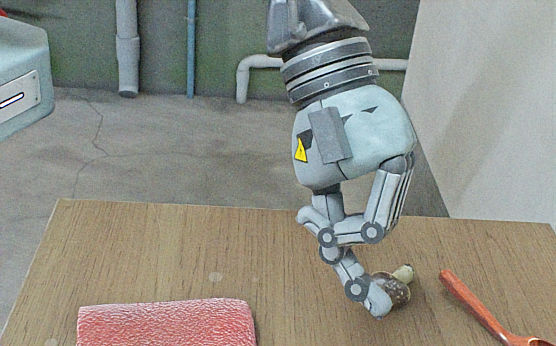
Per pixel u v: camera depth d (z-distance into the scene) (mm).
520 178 827
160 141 2369
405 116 425
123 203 698
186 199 2094
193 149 2343
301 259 647
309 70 417
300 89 422
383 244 678
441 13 1184
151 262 626
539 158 780
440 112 1158
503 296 628
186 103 2622
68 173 2157
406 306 606
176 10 2502
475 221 724
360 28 438
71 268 610
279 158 2340
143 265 621
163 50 2582
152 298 587
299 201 2135
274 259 644
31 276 597
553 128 750
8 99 712
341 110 411
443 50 1160
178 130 2444
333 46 414
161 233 662
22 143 2282
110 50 2576
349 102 411
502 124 891
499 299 624
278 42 420
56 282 593
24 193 2049
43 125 2392
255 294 602
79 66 2606
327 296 608
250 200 2118
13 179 2105
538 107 789
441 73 1164
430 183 1193
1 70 695
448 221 720
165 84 2657
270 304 593
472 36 1022
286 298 601
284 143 2430
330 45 414
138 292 592
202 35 2556
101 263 619
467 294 587
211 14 2514
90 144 2313
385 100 419
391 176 409
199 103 2631
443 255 671
